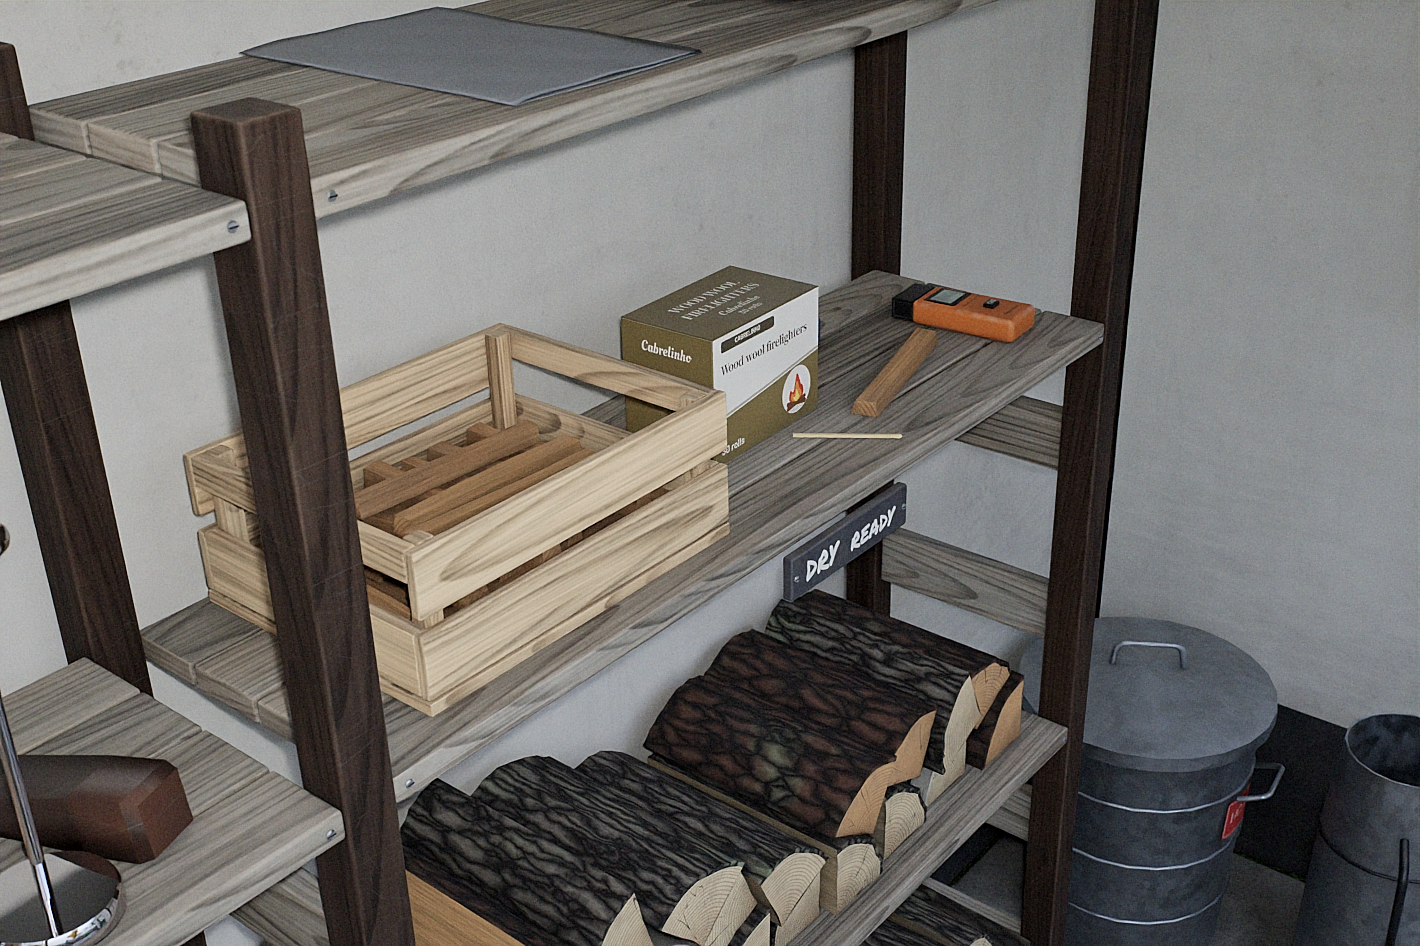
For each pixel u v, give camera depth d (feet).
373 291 4.407
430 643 3.522
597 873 4.564
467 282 4.670
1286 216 7.266
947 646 6.055
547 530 3.724
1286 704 8.183
